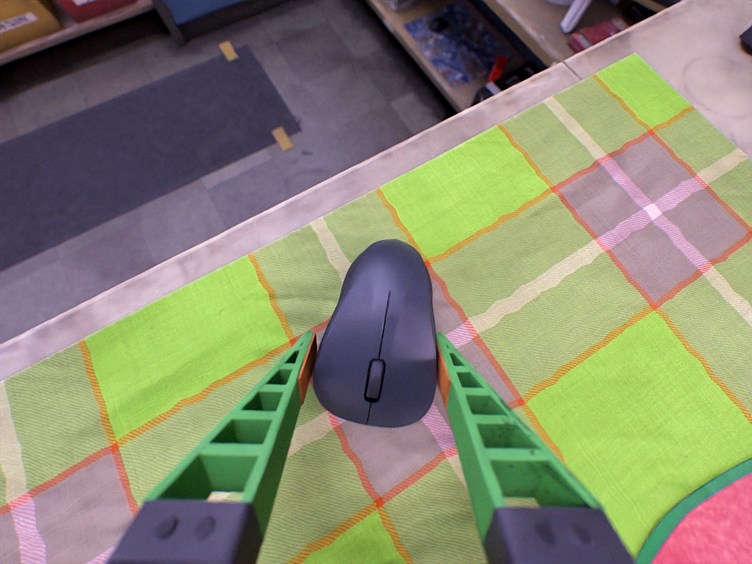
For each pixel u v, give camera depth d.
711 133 0.203
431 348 0.129
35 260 1.118
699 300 0.170
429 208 0.183
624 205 0.186
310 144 1.280
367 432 0.149
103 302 0.165
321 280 0.170
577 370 0.159
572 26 0.781
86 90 1.339
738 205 0.188
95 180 1.212
